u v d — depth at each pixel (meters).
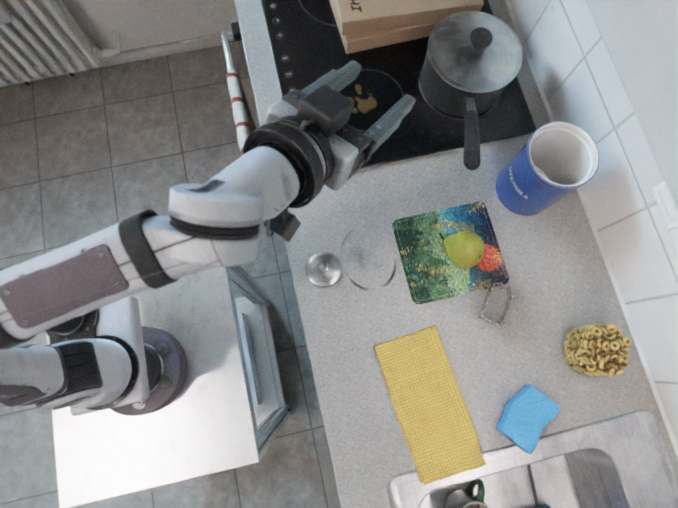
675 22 0.278
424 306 0.852
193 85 1.970
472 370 0.826
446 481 0.777
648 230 0.758
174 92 1.960
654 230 0.745
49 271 0.285
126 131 1.910
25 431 1.615
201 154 1.891
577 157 0.807
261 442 0.938
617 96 0.761
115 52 1.807
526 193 0.815
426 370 0.817
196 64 1.996
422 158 0.926
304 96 0.381
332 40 0.984
